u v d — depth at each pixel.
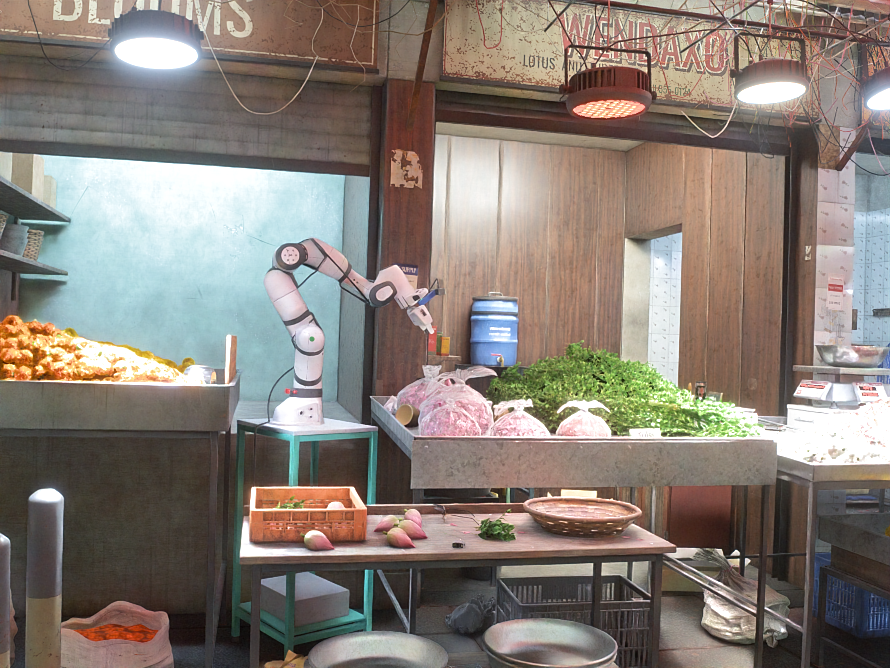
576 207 6.527
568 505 2.574
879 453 2.982
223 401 2.403
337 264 3.268
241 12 3.604
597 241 6.560
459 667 2.442
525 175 6.435
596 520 2.252
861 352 3.869
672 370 6.709
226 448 3.495
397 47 3.789
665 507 4.873
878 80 3.076
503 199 6.396
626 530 2.413
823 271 4.281
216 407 2.399
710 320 5.287
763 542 2.878
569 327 6.514
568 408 3.116
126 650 2.566
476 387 6.349
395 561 2.090
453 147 6.309
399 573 3.787
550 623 2.589
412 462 2.589
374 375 3.837
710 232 5.317
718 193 5.237
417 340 3.810
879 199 6.968
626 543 2.252
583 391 3.175
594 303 6.560
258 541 2.103
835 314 4.298
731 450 2.832
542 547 2.182
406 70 3.798
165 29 2.316
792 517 4.388
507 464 2.656
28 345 2.436
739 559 4.049
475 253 6.347
